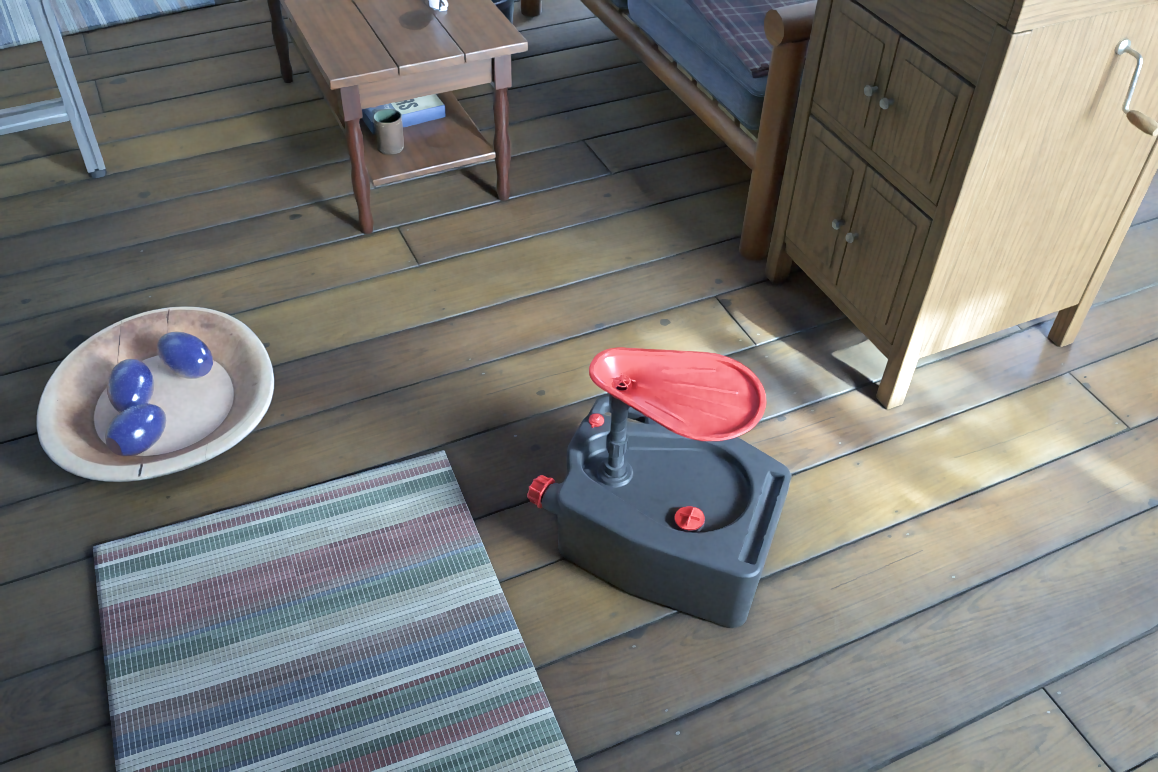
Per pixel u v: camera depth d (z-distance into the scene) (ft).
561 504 6.038
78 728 5.558
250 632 5.971
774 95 7.499
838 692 5.846
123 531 6.472
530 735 5.569
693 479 6.296
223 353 7.360
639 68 10.718
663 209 9.007
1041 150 6.172
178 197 8.941
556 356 7.684
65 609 6.066
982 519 6.733
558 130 9.845
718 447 6.384
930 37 5.955
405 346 7.710
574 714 5.706
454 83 8.060
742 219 8.939
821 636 6.094
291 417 7.182
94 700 5.674
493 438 7.101
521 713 5.656
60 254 8.354
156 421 6.652
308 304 8.008
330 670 5.819
